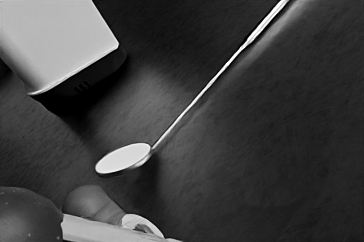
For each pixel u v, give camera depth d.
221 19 0.303
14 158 0.367
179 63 0.296
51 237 0.071
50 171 0.307
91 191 0.121
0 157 0.391
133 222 0.119
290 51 0.226
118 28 0.434
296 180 0.166
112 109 0.313
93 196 0.120
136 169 0.240
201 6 0.340
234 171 0.191
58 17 0.322
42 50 0.327
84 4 0.322
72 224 0.074
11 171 0.352
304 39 0.226
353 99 0.177
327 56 0.205
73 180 0.277
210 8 0.327
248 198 0.175
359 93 0.177
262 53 0.241
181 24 0.341
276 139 0.188
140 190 0.225
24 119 0.422
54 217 0.073
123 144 0.268
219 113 0.228
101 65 0.338
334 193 0.152
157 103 0.277
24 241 0.068
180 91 0.269
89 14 0.325
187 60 0.292
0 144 0.415
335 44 0.207
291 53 0.224
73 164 0.292
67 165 0.296
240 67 0.245
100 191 0.123
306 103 0.192
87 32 0.329
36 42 0.325
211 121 0.227
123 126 0.285
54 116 0.376
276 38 0.243
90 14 0.325
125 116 0.293
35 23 0.320
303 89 0.200
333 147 0.166
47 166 0.315
